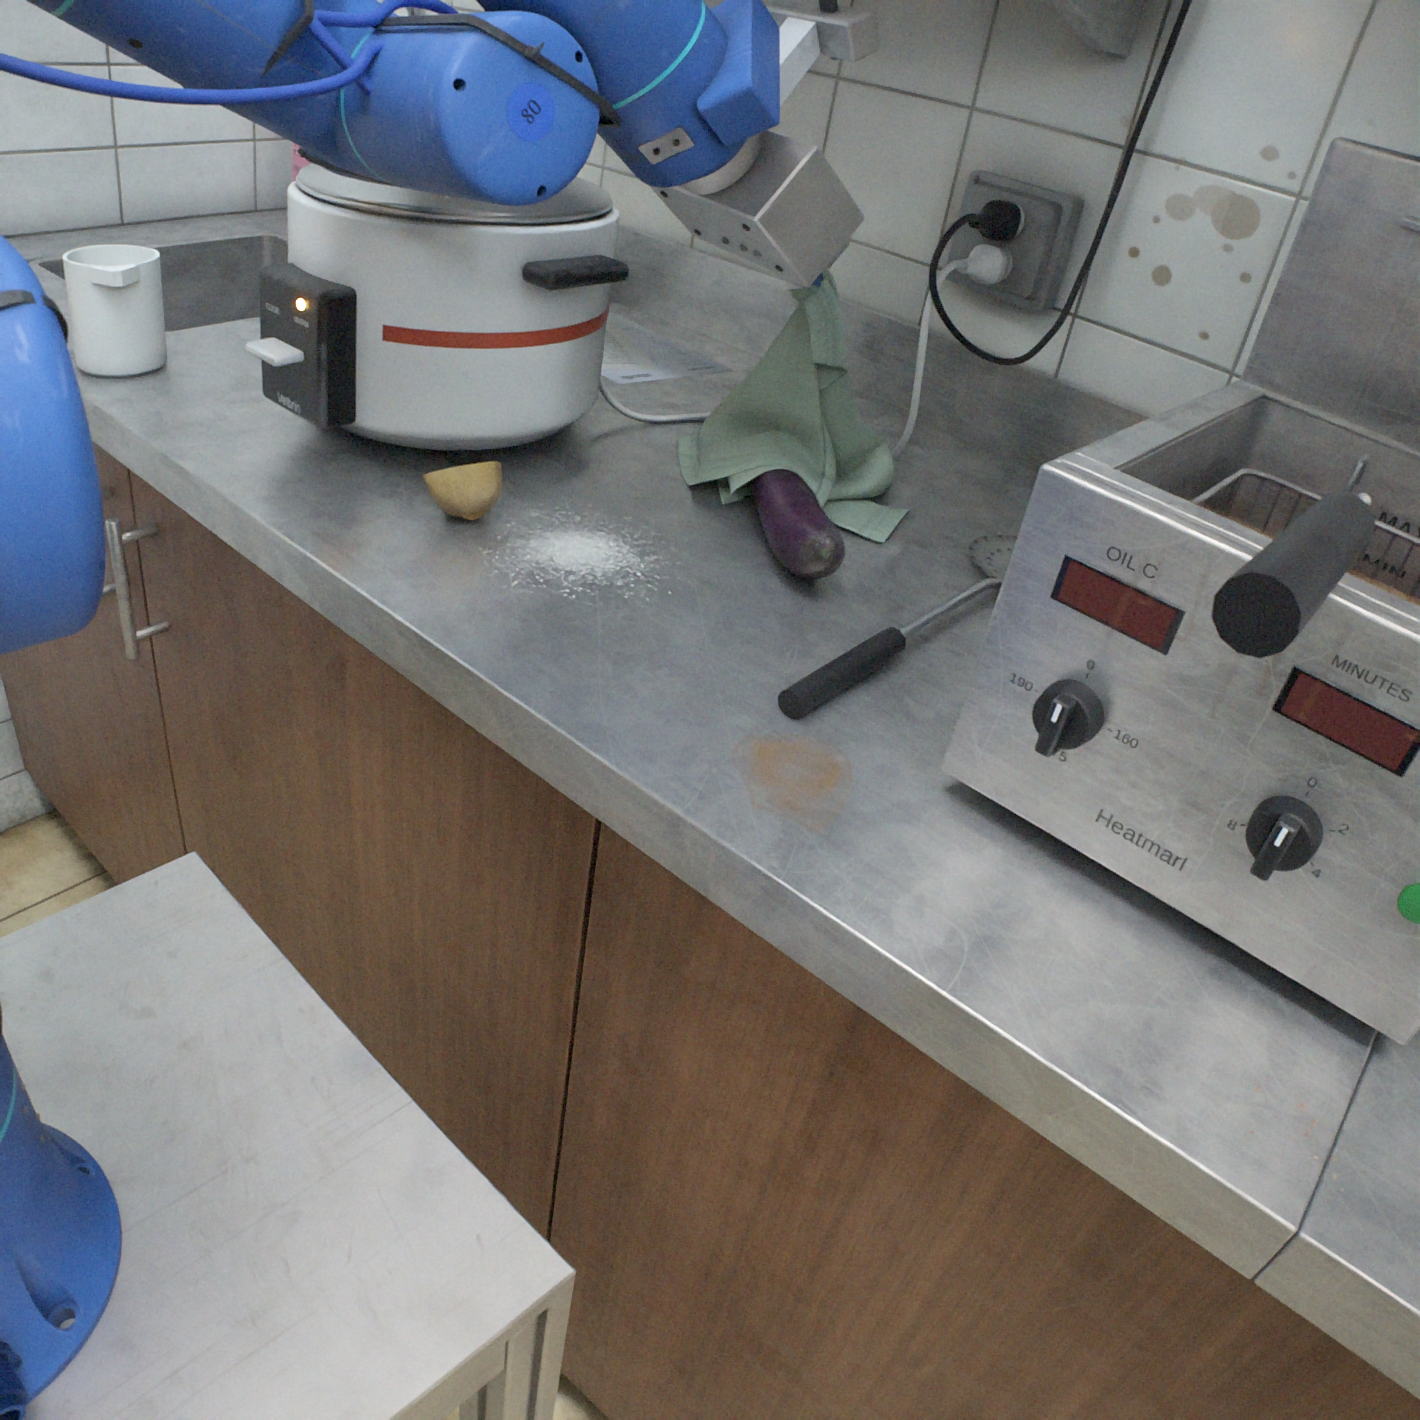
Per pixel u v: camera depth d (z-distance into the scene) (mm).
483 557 726
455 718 706
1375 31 713
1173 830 502
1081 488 472
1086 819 532
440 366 772
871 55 969
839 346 784
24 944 589
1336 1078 459
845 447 867
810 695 620
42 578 268
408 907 855
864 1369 680
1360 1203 406
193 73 528
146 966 593
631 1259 836
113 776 1287
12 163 1205
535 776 669
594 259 773
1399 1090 458
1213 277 854
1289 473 672
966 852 552
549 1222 916
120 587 923
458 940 818
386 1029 983
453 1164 528
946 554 836
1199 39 788
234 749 981
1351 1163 422
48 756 1484
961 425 1056
